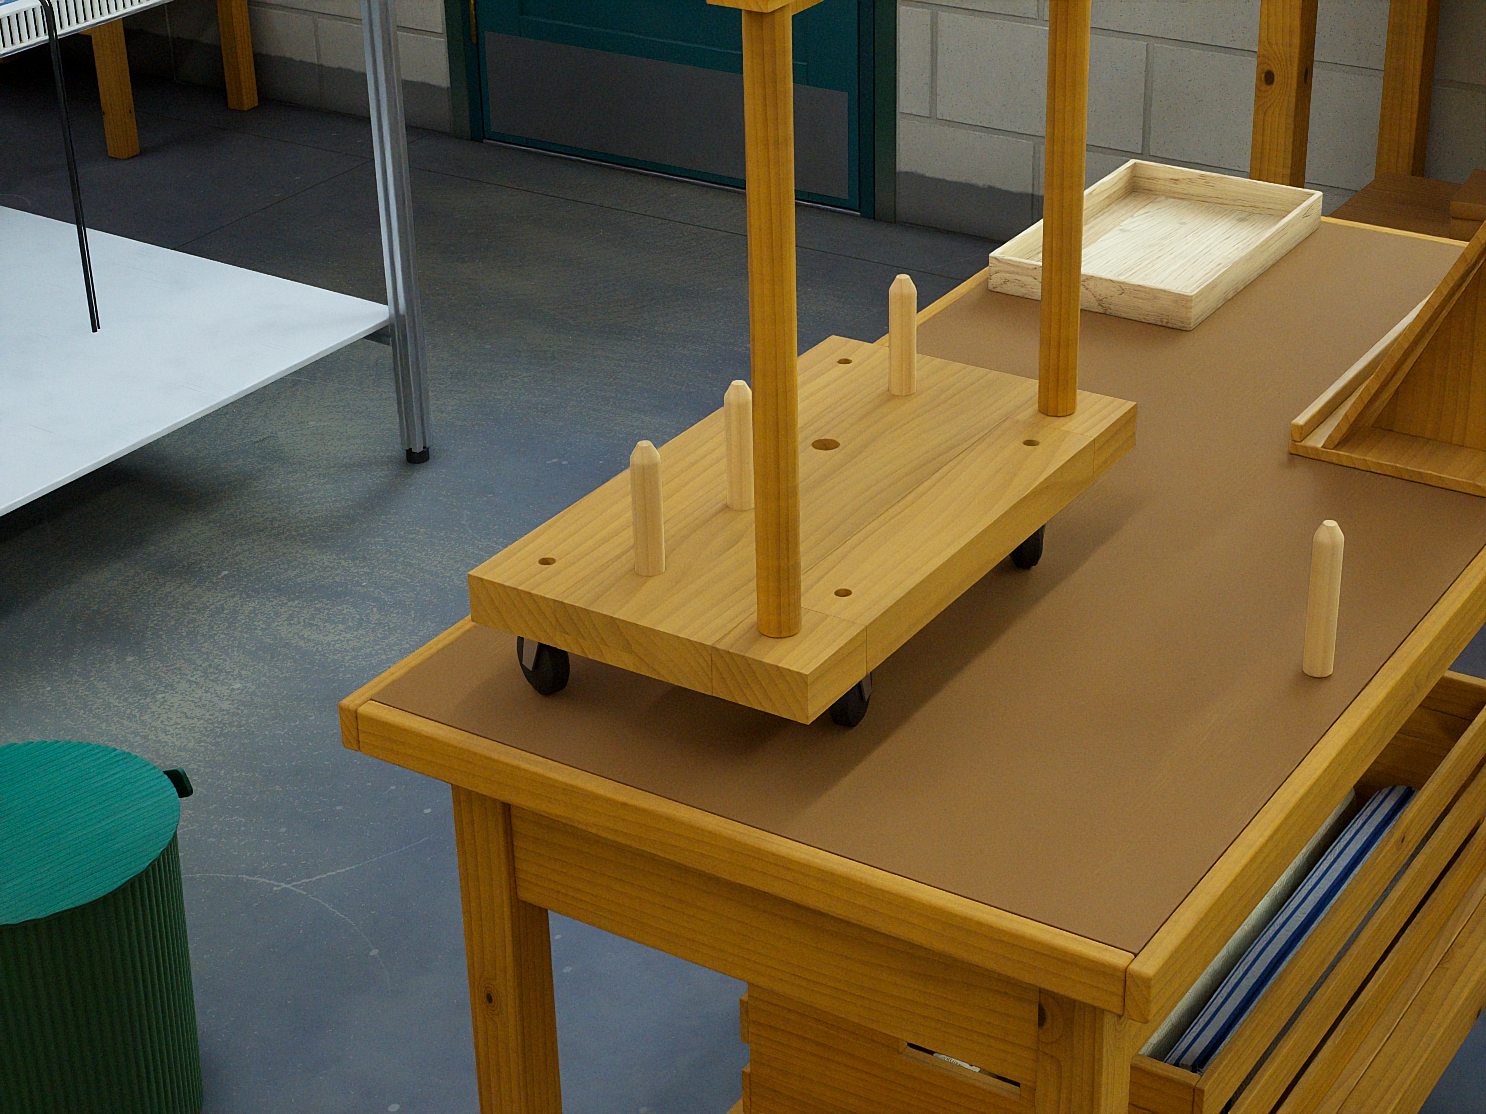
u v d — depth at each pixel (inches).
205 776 125.95
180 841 121.06
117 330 151.57
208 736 129.19
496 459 156.31
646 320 174.68
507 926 73.92
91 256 162.17
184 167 204.13
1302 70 142.75
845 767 67.47
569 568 68.62
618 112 198.94
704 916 69.88
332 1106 104.13
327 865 119.05
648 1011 109.03
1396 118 161.60
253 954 113.20
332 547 146.75
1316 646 70.42
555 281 181.23
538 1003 76.04
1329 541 68.99
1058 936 60.82
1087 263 97.48
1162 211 102.10
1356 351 90.12
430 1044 107.45
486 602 68.57
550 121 202.86
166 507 151.69
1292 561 76.77
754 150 59.49
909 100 184.70
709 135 195.21
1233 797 65.80
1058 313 74.71
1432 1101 102.80
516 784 68.37
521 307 177.21
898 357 77.26
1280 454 83.11
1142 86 174.49
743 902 68.87
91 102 219.20
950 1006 66.34
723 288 179.36
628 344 171.18
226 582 143.37
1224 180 101.85
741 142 193.89
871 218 190.41
